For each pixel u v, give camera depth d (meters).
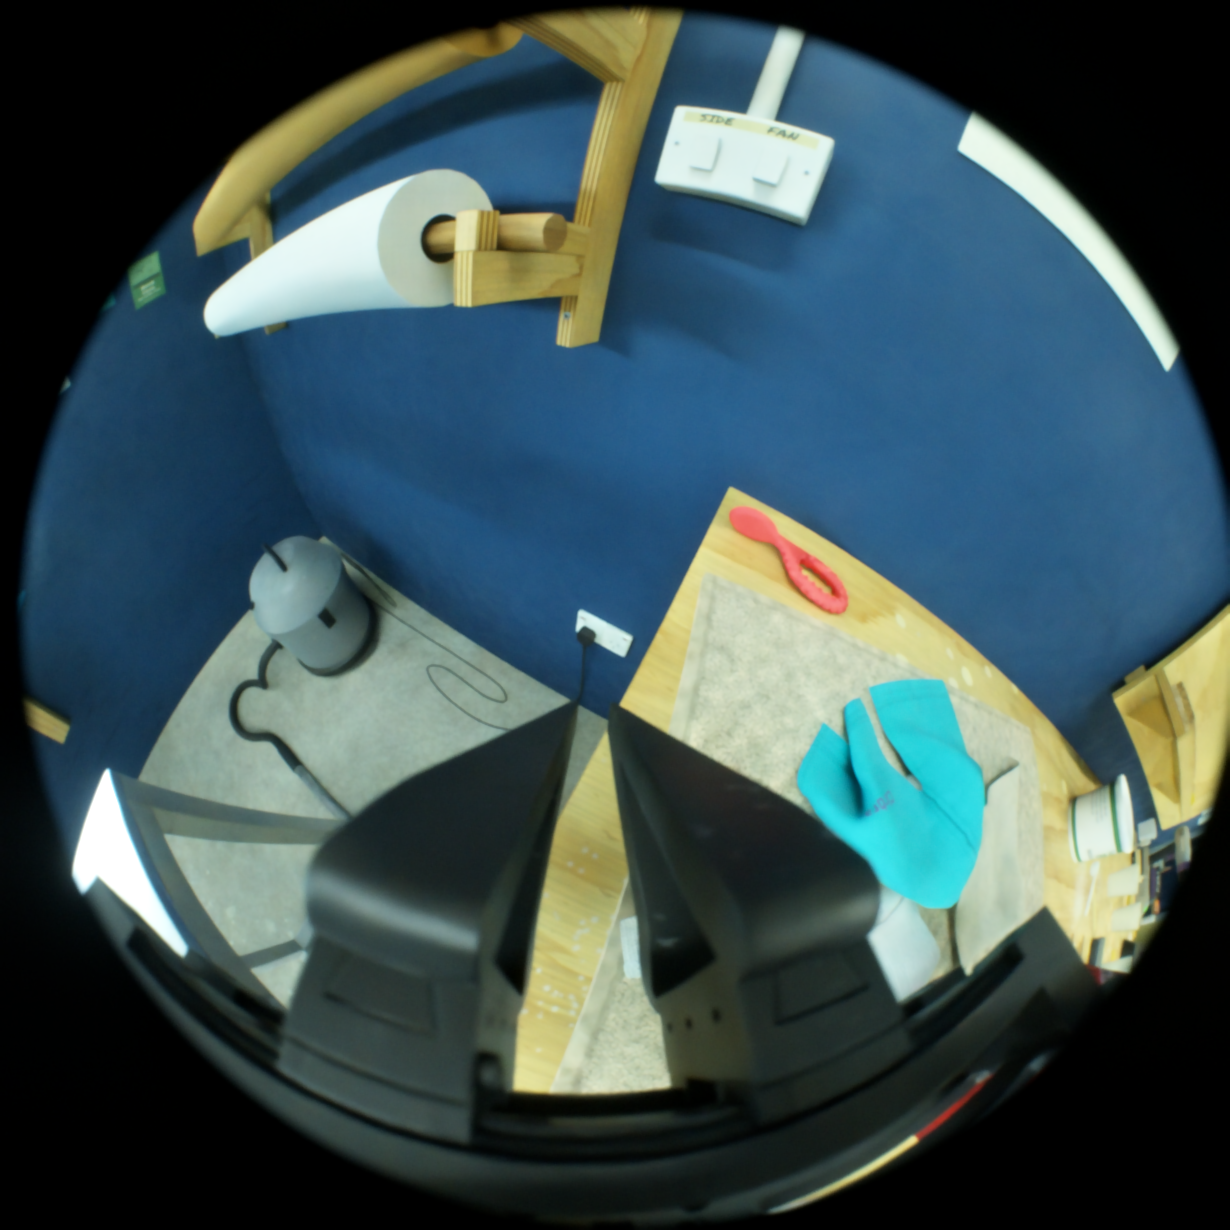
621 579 0.537
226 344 0.362
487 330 0.296
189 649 0.646
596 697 0.968
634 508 0.422
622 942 0.115
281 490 0.888
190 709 0.626
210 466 0.537
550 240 0.115
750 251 0.162
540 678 1.068
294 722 0.796
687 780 0.052
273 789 0.656
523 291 0.158
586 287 0.203
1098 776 0.247
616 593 0.569
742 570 0.271
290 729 0.779
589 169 0.111
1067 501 0.142
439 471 0.526
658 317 0.236
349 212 0.073
